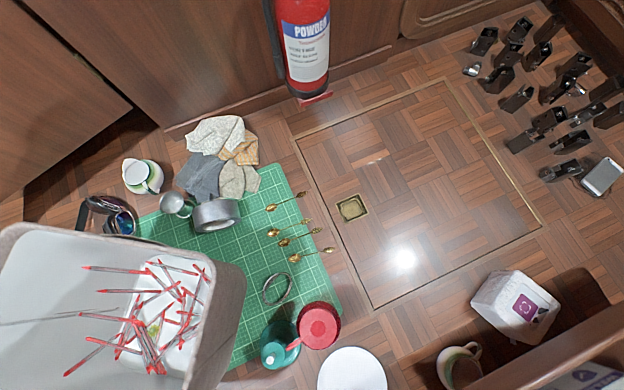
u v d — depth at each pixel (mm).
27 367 509
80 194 818
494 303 635
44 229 443
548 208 803
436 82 926
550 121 815
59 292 552
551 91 858
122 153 855
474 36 981
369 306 728
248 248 770
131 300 727
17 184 652
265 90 842
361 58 878
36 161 646
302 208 804
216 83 737
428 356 695
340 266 758
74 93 602
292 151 856
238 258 762
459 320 718
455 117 888
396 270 754
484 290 701
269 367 581
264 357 587
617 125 879
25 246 479
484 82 908
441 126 879
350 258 770
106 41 531
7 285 461
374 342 704
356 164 843
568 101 904
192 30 582
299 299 731
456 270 753
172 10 531
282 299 707
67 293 568
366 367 683
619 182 825
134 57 581
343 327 714
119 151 857
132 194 818
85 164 845
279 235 780
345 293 738
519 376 416
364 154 852
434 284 743
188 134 834
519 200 810
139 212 802
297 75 657
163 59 613
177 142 866
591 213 798
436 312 724
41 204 810
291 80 689
